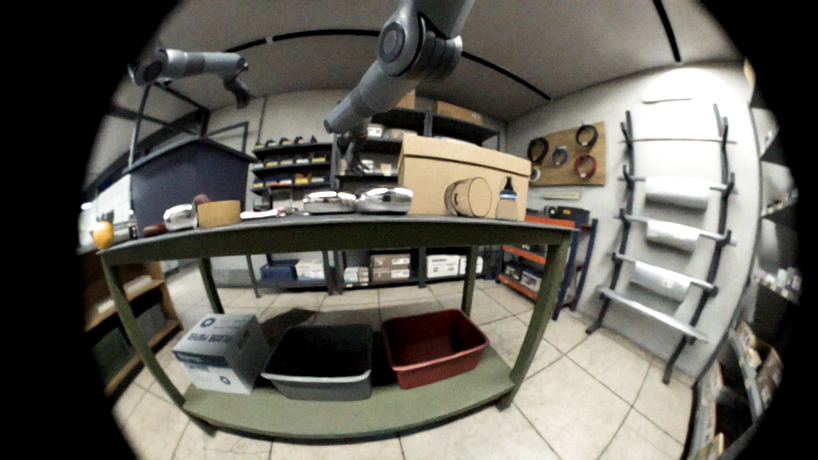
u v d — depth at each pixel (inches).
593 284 54.26
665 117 18.33
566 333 47.62
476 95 67.54
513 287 84.51
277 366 17.11
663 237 26.49
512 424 22.72
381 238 10.55
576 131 48.24
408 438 20.58
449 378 25.35
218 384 10.52
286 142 48.75
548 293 19.06
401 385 22.09
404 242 11.14
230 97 29.85
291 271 60.39
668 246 27.40
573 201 60.84
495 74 49.97
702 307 14.88
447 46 4.91
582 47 22.92
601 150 43.49
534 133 73.52
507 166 18.01
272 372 15.56
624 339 38.82
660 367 22.54
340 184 70.82
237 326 17.11
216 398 9.22
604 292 43.91
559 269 18.19
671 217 25.67
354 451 16.55
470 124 67.33
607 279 48.70
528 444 18.30
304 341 24.75
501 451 17.96
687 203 18.41
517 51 34.88
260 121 45.57
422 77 6.34
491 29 27.65
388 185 12.24
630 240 40.03
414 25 3.65
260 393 14.61
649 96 19.64
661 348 25.97
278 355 18.21
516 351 42.28
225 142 40.09
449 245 12.35
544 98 58.26
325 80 48.10
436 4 2.93
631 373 25.70
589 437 15.81
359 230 9.94
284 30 15.85
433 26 3.89
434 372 23.19
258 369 17.98
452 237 12.26
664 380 17.78
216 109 30.06
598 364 32.48
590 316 54.52
